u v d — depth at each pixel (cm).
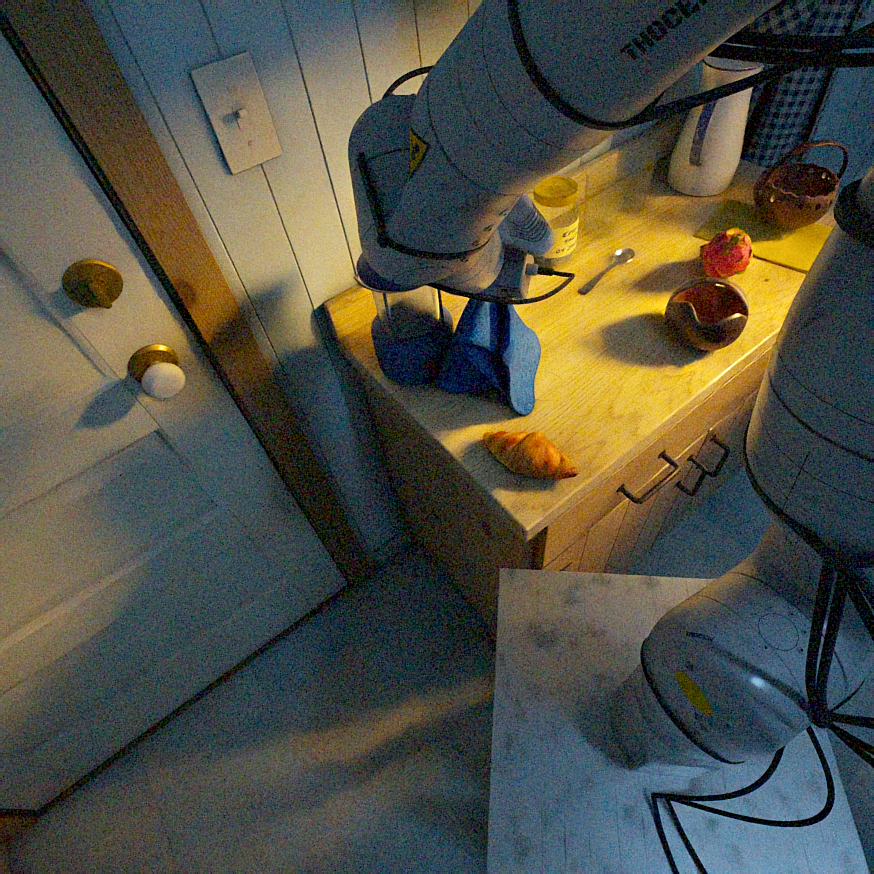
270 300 81.3
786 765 54.5
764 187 92.9
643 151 111.2
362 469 122.7
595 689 60.2
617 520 96.9
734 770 54.6
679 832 52.1
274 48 61.6
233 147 64.6
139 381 75.8
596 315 89.5
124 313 69.2
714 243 85.5
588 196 109.1
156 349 74.2
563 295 93.2
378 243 30.6
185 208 64.5
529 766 56.5
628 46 15.7
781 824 45.1
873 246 16.2
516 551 82.4
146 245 65.9
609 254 98.8
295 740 130.9
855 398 17.2
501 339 69.0
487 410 79.7
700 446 102.0
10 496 74.9
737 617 32.5
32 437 71.7
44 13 48.1
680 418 82.8
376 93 71.9
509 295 56.1
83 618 97.6
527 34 17.7
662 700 40.1
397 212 28.2
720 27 14.1
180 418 84.2
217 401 86.6
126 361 73.2
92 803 127.2
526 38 17.9
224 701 137.8
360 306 90.0
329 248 82.1
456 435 77.5
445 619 145.1
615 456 73.0
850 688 31.8
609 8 15.1
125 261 65.5
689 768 48.6
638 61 16.0
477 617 144.7
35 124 53.1
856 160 146.2
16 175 54.6
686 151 102.6
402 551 158.1
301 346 90.4
